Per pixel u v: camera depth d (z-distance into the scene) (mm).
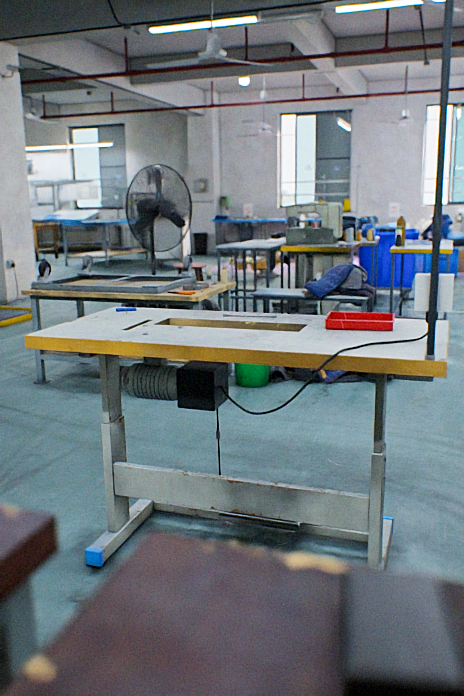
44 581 1967
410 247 5249
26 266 7978
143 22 6665
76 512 2405
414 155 12942
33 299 4039
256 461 2850
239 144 14065
